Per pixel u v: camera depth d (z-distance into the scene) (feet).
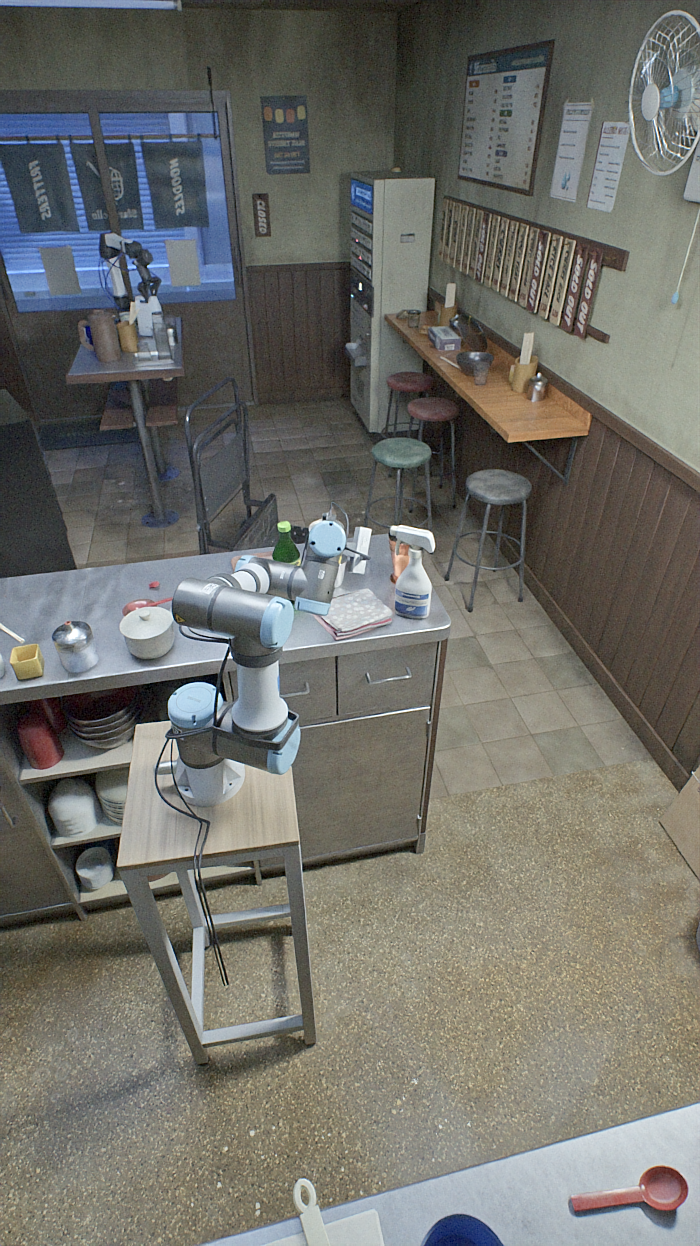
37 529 10.163
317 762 5.578
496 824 7.092
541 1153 2.818
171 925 6.223
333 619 4.868
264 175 14.306
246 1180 4.741
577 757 7.824
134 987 5.784
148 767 4.008
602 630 8.614
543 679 8.896
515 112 9.005
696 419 6.430
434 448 14.294
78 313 15.202
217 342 16.404
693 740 7.099
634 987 5.775
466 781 7.548
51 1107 5.090
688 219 6.193
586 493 8.562
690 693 7.047
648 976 5.848
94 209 14.113
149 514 12.521
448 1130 4.970
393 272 12.985
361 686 5.135
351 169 14.582
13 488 9.644
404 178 12.113
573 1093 5.155
